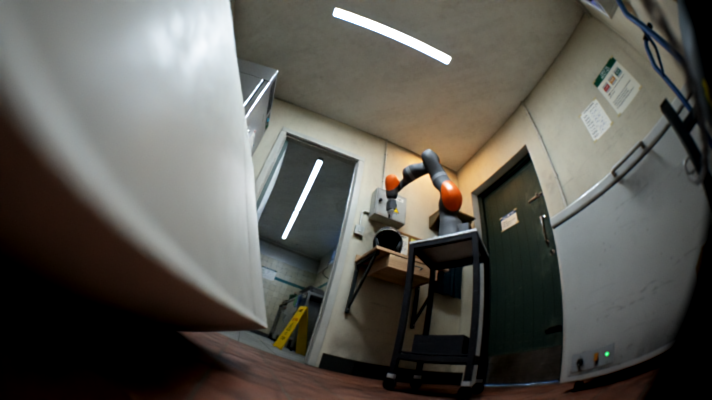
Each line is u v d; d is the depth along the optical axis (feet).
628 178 1.116
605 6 1.141
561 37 3.797
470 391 1.874
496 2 4.385
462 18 5.217
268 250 21.592
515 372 2.932
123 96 0.338
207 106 0.982
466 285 6.108
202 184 0.793
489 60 5.646
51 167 0.189
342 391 2.202
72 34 0.205
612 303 0.840
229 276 1.011
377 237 6.120
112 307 0.926
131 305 0.834
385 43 6.789
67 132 0.205
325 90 8.898
